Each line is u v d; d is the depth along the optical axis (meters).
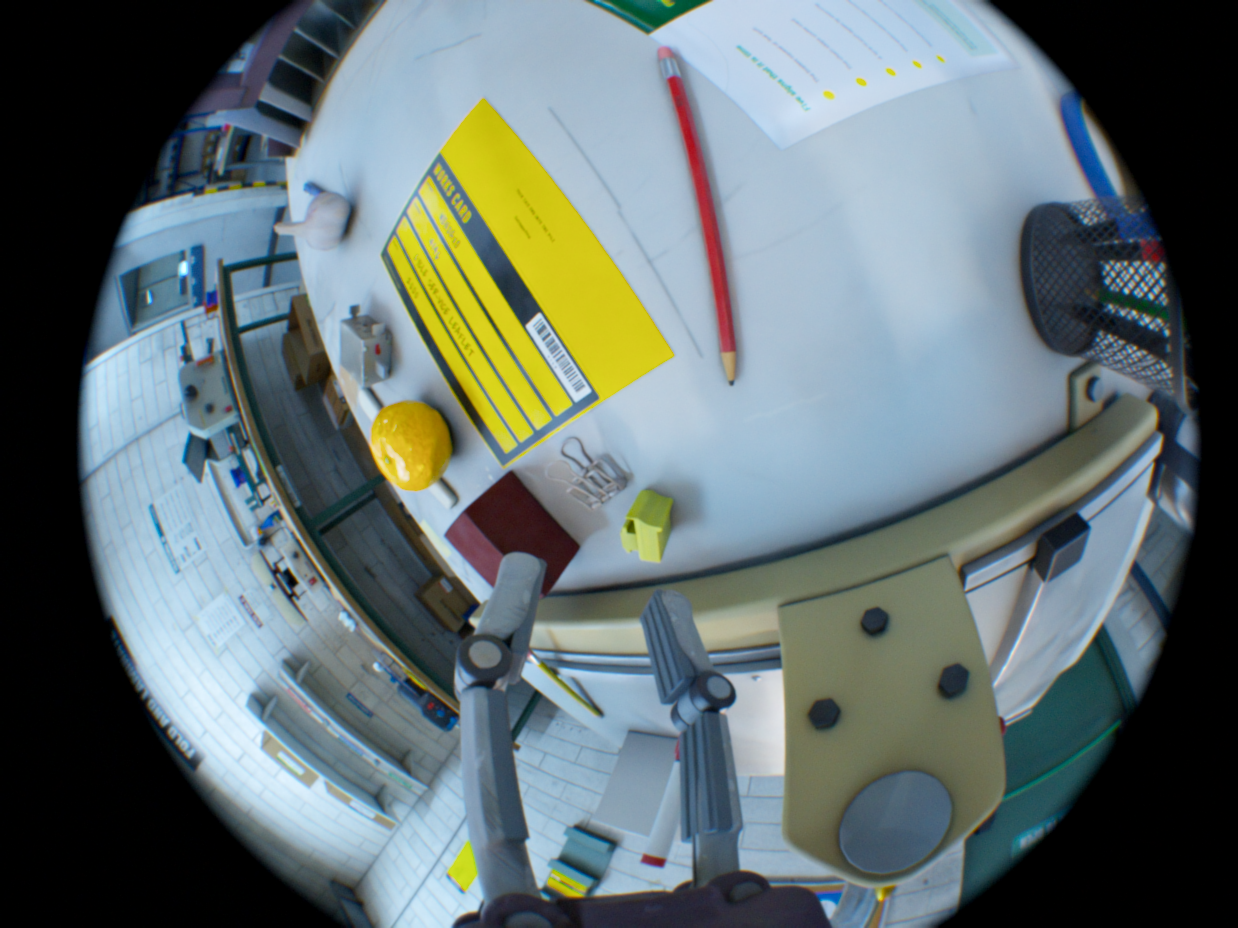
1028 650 0.086
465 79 0.099
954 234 0.077
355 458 1.560
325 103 0.109
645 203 0.119
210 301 0.480
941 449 0.117
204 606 0.445
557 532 0.214
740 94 0.082
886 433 0.126
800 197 0.098
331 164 0.148
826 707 0.075
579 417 0.177
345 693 0.991
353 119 0.120
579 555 0.229
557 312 0.154
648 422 0.165
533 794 0.943
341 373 0.256
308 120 0.112
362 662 1.187
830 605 0.118
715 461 0.162
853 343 0.117
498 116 0.110
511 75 0.096
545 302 0.154
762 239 0.112
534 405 0.183
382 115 0.117
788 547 0.169
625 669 0.197
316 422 1.439
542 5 0.064
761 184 0.101
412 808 0.825
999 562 0.080
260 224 1.119
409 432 0.175
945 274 0.087
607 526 0.206
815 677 0.092
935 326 0.098
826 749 0.064
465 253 0.154
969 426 0.107
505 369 0.179
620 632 0.187
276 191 0.998
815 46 0.055
